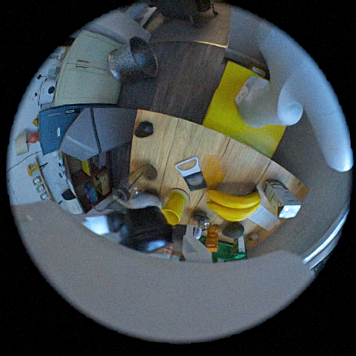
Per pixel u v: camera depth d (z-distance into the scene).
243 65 0.542
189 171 0.335
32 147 0.282
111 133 0.713
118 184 1.653
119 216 0.067
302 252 0.114
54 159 0.647
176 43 0.578
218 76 0.684
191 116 0.927
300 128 0.321
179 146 0.317
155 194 0.427
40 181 0.458
